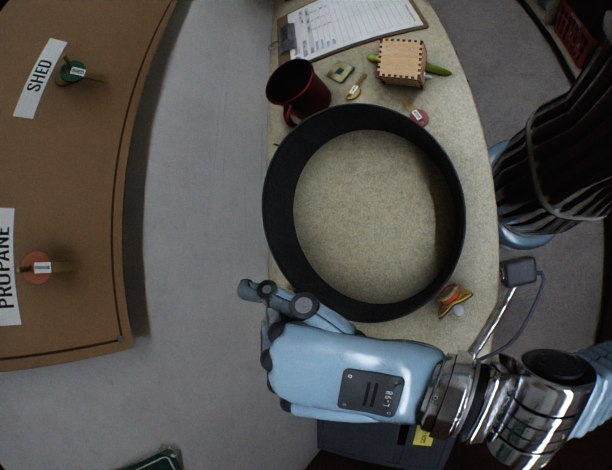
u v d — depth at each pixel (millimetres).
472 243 260
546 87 655
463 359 113
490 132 886
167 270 262
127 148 197
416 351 130
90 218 165
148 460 167
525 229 559
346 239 352
